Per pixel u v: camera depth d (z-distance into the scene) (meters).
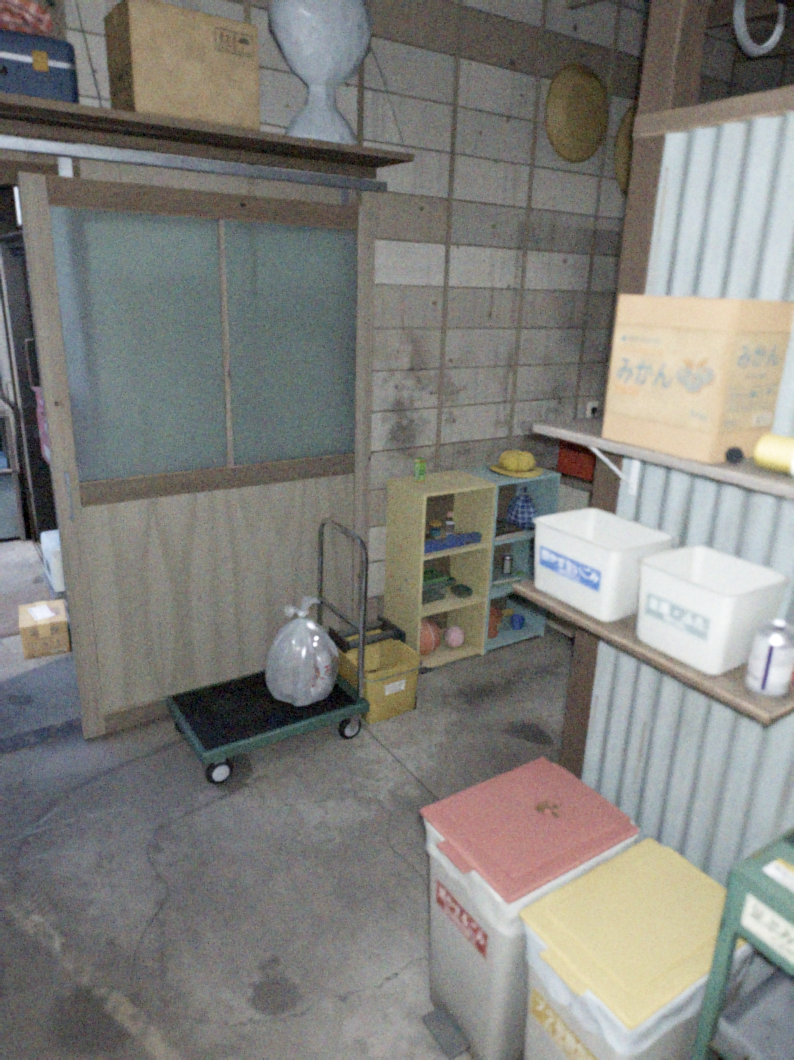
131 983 1.900
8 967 1.931
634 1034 1.250
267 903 2.158
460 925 1.668
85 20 2.283
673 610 1.345
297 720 2.763
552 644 3.791
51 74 2.052
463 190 3.197
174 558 2.868
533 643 3.794
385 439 3.336
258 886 2.217
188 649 3.012
